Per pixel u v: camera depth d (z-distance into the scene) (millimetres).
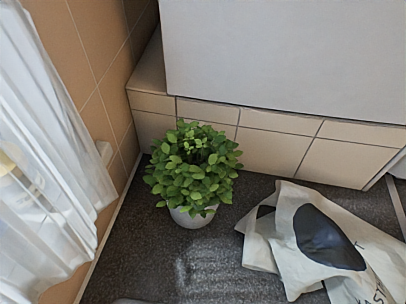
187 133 452
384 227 609
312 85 456
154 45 634
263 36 409
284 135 565
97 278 528
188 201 454
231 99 506
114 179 570
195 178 421
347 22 379
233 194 642
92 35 413
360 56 410
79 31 382
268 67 444
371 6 363
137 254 554
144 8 596
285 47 416
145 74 570
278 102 492
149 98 555
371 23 377
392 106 464
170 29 427
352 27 383
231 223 598
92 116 443
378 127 512
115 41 485
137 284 522
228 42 425
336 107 481
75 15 370
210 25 410
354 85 445
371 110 475
